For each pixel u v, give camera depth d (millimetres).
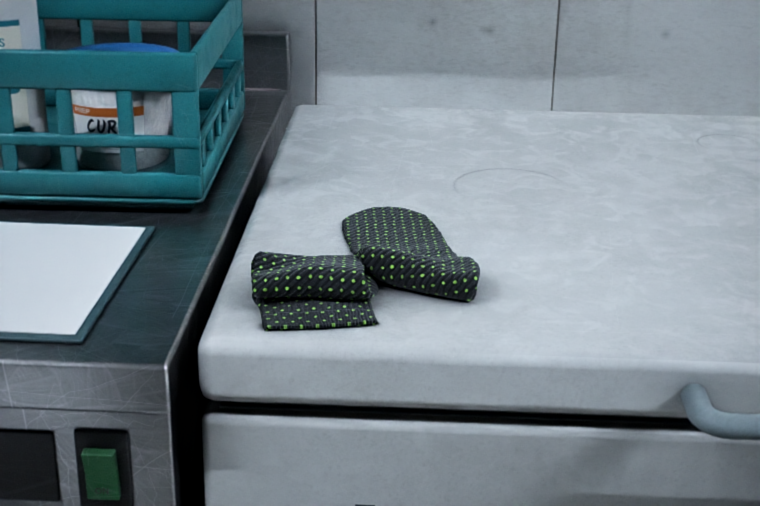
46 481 893
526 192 1145
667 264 989
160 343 867
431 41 1513
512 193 1142
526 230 1055
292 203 1108
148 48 1200
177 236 1057
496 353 845
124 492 892
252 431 880
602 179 1183
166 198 1099
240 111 1330
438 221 1072
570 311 903
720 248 1023
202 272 985
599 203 1120
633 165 1224
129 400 848
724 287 948
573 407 855
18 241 1028
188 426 940
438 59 1521
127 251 1011
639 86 1522
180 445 911
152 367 838
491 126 1344
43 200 1101
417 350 848
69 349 857
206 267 995
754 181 1184
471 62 1521
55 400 851
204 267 995
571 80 1523
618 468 877
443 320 886
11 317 892
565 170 1206
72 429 878
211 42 1124
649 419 878
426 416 880
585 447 871
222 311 895
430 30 1508
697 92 1521
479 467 882
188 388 935
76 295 929
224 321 879
